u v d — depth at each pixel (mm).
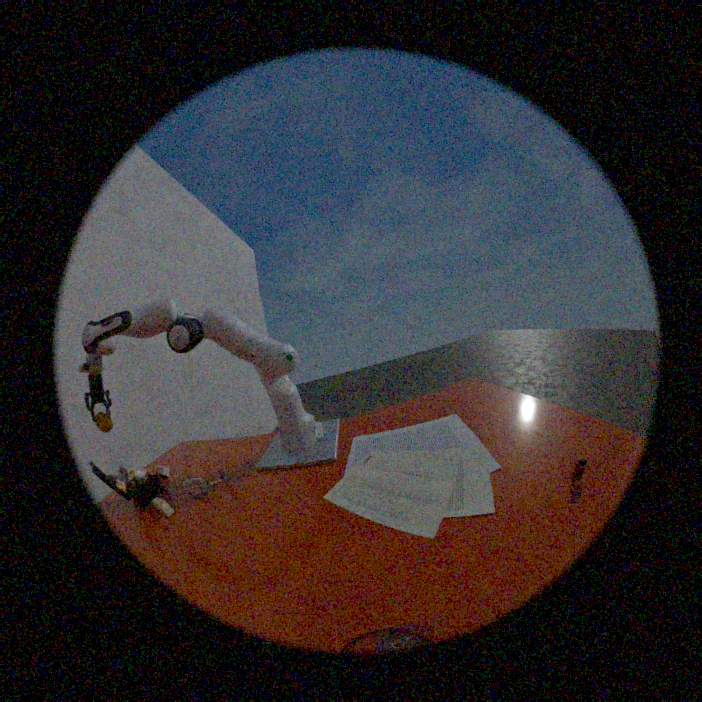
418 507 261
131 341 642
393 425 638
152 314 291
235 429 1778
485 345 4600
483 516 178
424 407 705
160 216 750
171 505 217
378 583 113
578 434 181
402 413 713
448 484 292
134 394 604
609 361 807
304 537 226
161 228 827
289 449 577
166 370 1006
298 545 204
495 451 322
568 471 131
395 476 373
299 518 281
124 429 416
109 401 191
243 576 97
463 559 113
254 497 349
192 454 587
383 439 561
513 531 113
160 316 312
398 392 3200
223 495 339
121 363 521
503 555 81
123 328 208
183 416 1075
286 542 209
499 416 446
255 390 2546
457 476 305
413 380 3628
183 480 369
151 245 755
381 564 152
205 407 1408
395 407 791
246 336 498
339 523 262
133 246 527
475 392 668
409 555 158
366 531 232
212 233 1819
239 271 2683
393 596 82
